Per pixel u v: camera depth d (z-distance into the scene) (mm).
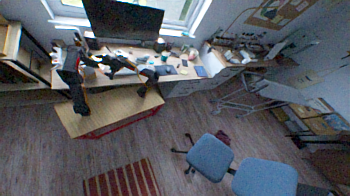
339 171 1682
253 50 1738
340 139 1733
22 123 1201
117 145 1348
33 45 1039
